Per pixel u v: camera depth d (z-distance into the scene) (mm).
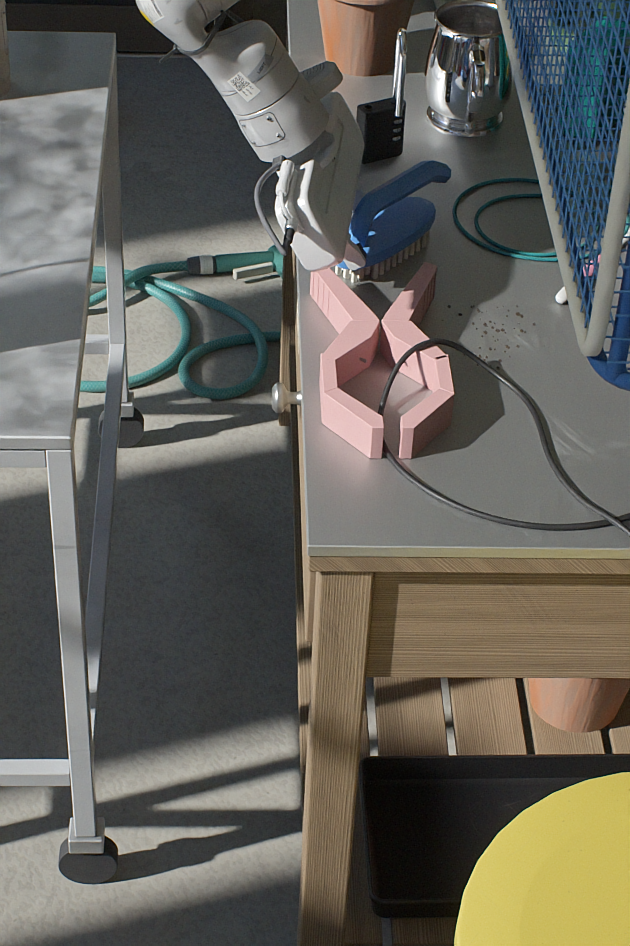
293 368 2609
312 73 1640
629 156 661
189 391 2882
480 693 2123
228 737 2316
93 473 2715
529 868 1356
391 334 1588
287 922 2098
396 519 1446
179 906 2110
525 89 901
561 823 1392
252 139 1596
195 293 3063
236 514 2654
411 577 1461
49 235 1959
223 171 3420
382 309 1676
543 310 1685
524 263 1746
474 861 1926
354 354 1575
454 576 1461
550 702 2057
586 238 740
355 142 1706
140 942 2069
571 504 1469
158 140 3502
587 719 2060
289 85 1566
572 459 1514
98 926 2084
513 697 2120
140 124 3548
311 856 1677
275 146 1589
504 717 2095
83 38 2326
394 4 1970
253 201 3340
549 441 1532
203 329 3016
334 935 1758
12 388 1745
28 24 3727
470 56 1867
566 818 1396
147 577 2542
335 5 1976
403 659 1522
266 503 2676
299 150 1591
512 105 1995
